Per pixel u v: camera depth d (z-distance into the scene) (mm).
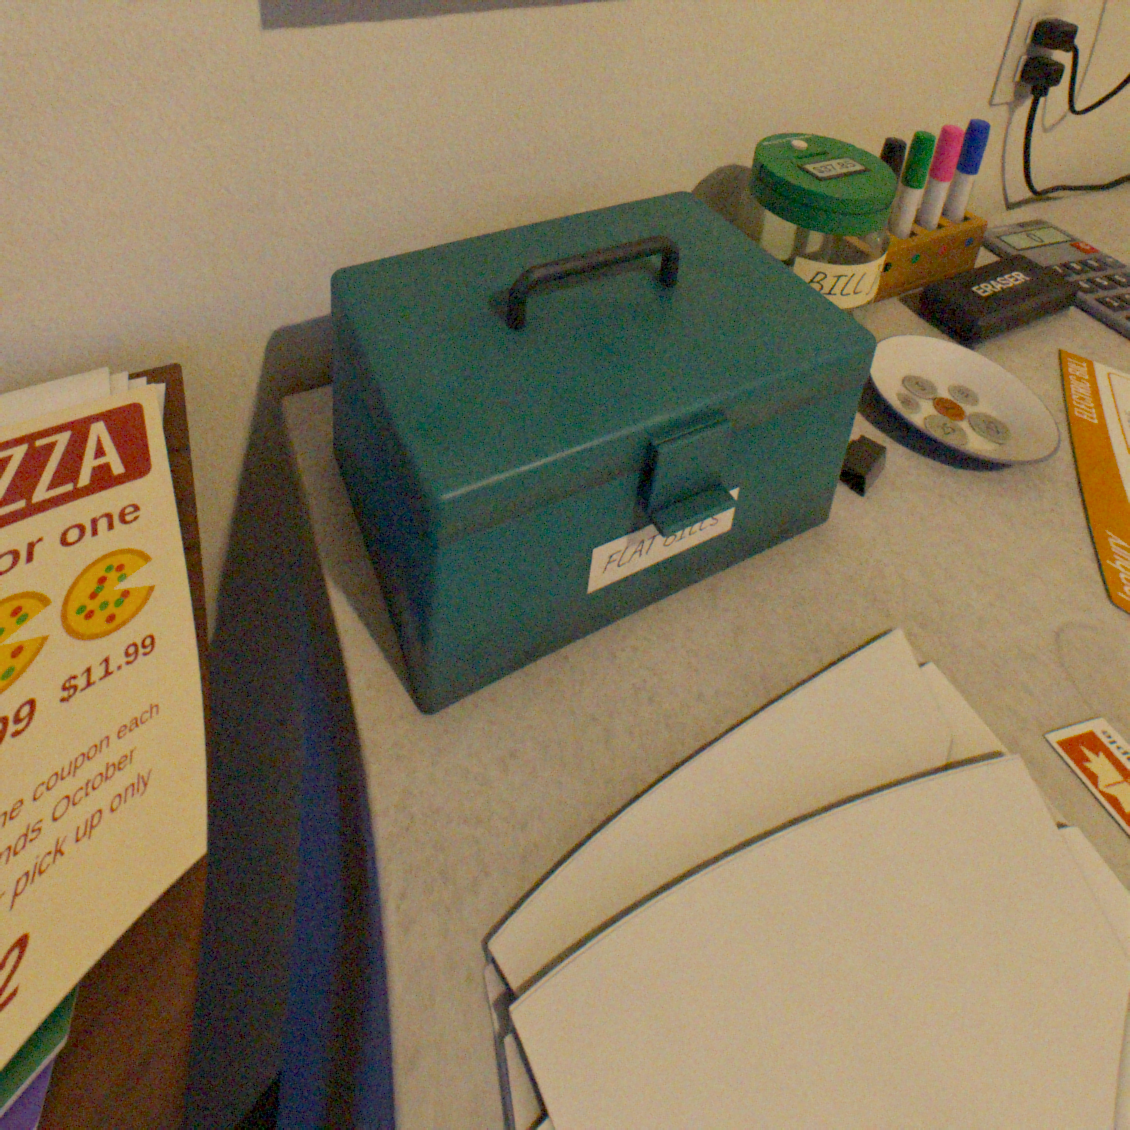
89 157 469
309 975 610
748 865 341
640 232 515
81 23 442
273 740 698
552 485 356
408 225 574
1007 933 348
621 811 356
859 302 571
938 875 352
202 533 595
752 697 394
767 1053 316
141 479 415
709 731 381
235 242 524
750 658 409
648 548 406
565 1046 309
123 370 524
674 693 392
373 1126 397
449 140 563
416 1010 320
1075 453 542
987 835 364
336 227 551
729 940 328
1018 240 751
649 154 642
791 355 418
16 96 442
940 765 382
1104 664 437
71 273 489
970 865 357
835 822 355
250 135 503
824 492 465
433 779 359
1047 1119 327
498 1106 312
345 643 403
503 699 385
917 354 594
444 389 384
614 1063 309
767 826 355
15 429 441
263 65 490
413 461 348
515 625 381
